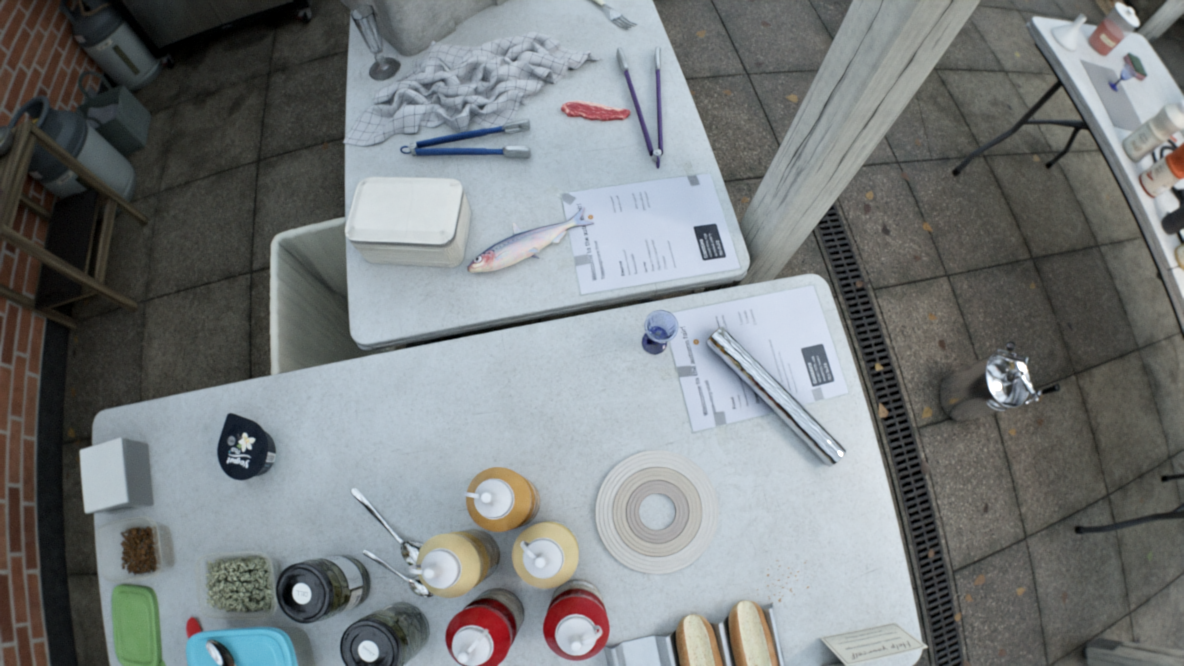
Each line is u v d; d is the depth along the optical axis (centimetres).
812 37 217.0
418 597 82.7
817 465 90.0
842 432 91.8
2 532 120.0
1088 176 202.3
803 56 212.9
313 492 87.2
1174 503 156.0
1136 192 112.1
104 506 77.3
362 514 86.4
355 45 117.1
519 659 80.1
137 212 178.7
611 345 95.8
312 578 68.3
